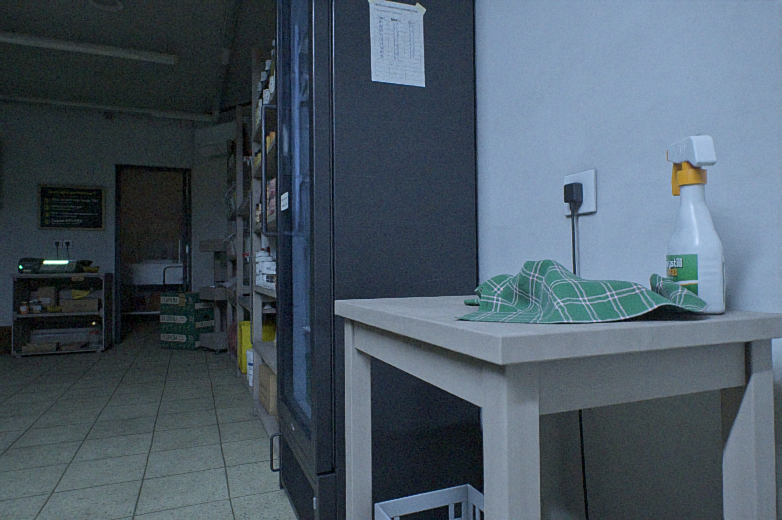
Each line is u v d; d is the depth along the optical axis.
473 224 1.349
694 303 0.557
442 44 1.326
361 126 1.236
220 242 4.653
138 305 7.468
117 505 1.687
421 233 1.290
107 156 5.376
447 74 1.329
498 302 0.659
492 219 1.317
